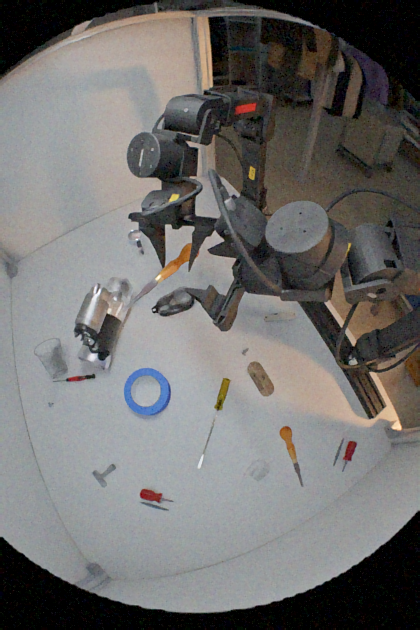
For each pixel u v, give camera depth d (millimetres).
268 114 405
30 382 635
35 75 342
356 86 1038
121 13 1093
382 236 200
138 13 1172
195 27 399
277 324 671
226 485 493
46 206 765
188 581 312
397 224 195
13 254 832
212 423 555
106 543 413
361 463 468
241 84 2765
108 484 502
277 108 3122
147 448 546
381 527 185
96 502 476
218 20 1366
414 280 194
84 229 907
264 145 483
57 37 980
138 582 323
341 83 1002
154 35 404
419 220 1859
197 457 530
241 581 257
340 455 491
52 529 372
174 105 276
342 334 282
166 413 585
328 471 477
